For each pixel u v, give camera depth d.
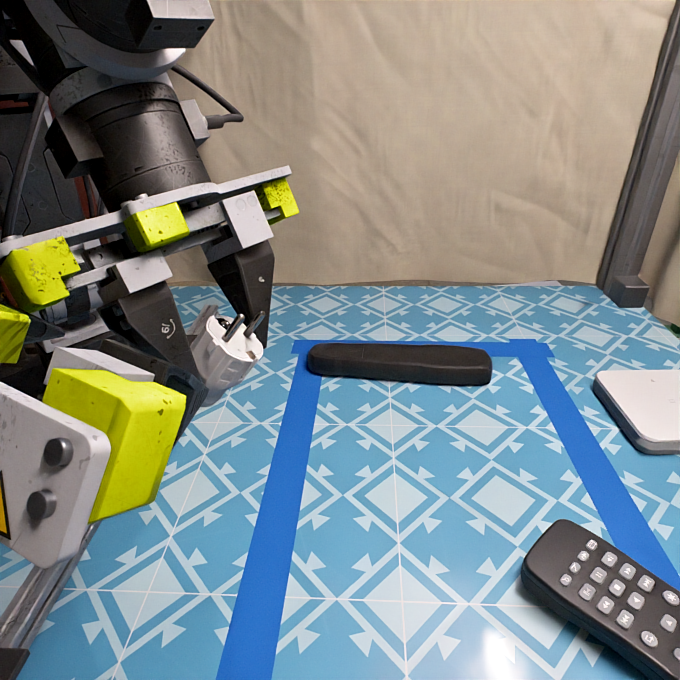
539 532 0.385
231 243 0.260
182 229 0.222
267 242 0.278
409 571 0.359
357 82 0.661
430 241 0.782
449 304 0.737
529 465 0.448
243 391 0.559
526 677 0.297
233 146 0.709
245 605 0.340
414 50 0.642
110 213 0.214
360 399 0.540
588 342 0.632
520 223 0.745
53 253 0.190
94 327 0.493
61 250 0.192
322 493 0.425
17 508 0.097
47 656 0.314
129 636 0.324
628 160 0.686
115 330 0.243
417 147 0.708
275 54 0.645
